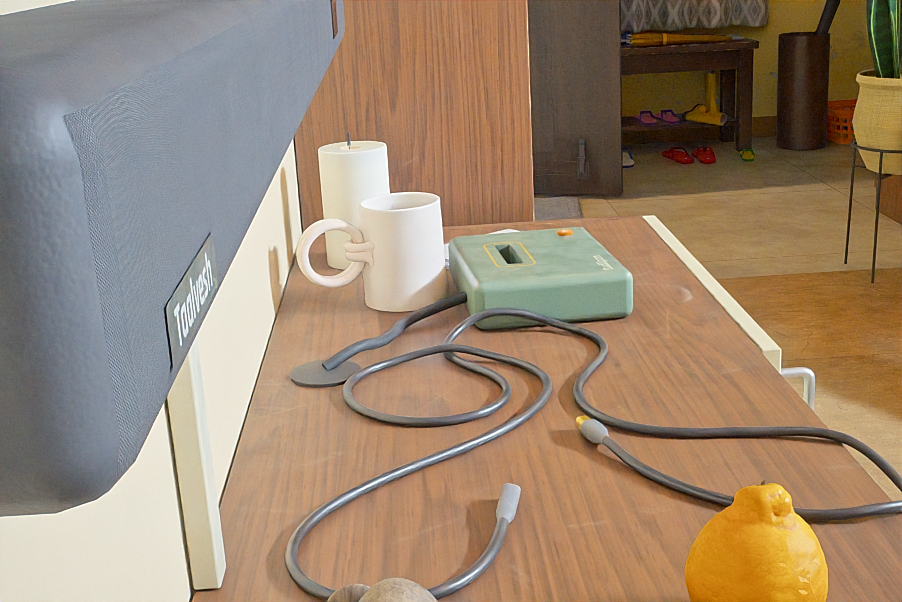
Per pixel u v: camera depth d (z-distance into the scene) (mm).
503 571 669
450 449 816
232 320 887
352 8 1418
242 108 287
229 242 253
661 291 1162
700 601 579
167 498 623
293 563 676
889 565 650
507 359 985
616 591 642
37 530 410
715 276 3127
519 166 1484
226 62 265
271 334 1104
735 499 582
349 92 1448
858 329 2667
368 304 1164
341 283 1144
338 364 989
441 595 642
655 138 5075
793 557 560
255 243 1047
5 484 152
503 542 701
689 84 5019
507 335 1061
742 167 4486
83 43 183
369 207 1171
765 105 5060
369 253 1136
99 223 151
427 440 849
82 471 154
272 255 1170
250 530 732
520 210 1501
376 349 1044
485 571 670
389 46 1433
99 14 265
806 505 723
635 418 866
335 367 989
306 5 514
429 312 1100
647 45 4619
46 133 143
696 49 4627
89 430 153
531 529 714
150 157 179
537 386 938
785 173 4340
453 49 1437
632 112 5045
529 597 641
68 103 147
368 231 1132
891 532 684
